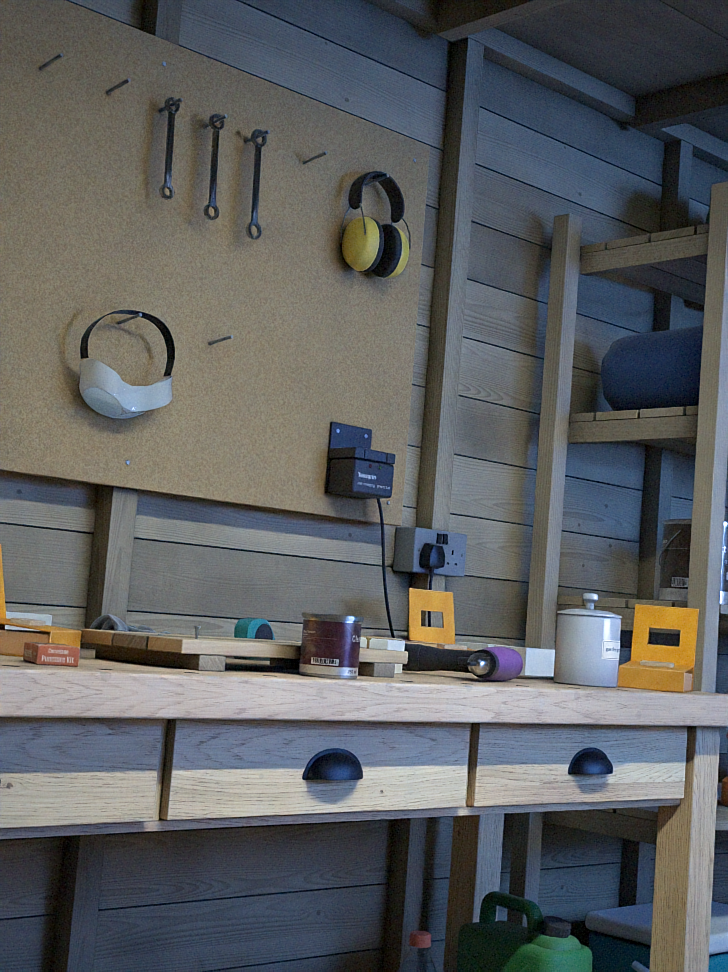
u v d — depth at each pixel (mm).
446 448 2840
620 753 2282
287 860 2613
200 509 2492
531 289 3093
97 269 2282
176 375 2382
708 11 2805
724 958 2799
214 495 2431
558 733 2180
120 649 1900
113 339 2300
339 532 2709
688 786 2404
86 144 2272
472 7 2770
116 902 2367
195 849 2475
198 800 1727
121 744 1655
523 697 2043
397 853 2773
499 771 2090
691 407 2800
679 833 2406
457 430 2931
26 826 1572
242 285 2478
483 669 2124
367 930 2743
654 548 3307
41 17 2222
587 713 2139
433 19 2833
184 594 2467
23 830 1585
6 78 2180
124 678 1593
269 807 1800
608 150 3280
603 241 3263
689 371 2875
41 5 2222
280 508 2528
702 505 2699
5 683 1495
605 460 3257
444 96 2919
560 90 3146
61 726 1602
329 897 2680
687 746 2414
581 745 2217
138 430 2329
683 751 2396
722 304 2720
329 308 2612
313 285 2587
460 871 2750
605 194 3271
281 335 2535
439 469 2826
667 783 2365
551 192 3142
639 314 3351
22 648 1802
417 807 1976
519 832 2927
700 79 3142
